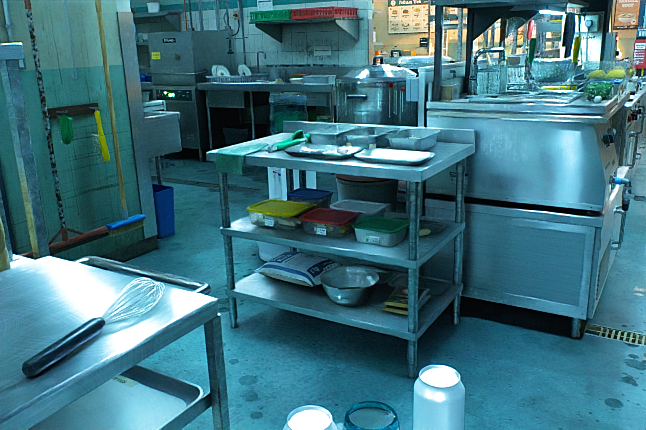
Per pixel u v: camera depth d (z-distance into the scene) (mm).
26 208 1203
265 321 2868
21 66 2956
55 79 3165
